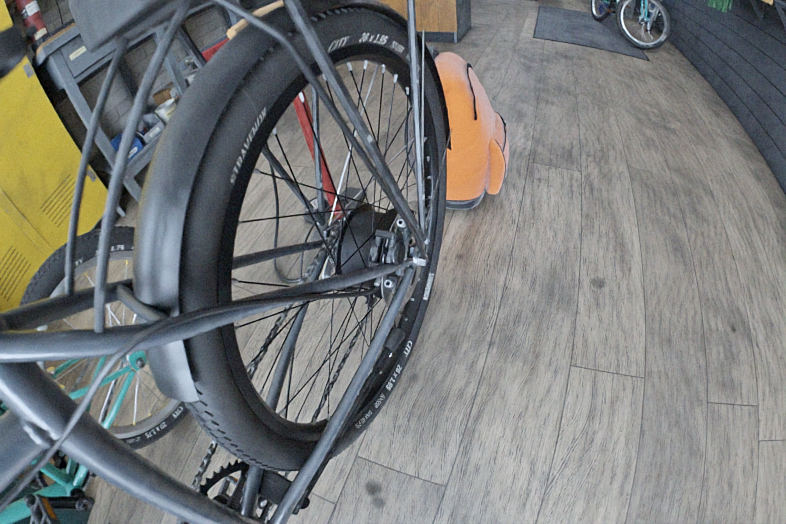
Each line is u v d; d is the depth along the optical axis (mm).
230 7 118
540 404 620
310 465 320
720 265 768
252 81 203
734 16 1178
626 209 944
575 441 558
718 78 1523
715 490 405
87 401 105
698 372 592
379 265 372
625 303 743
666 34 1881
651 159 1102
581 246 869
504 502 499
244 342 761
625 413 574
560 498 487
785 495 314
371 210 491
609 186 1016
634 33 2379
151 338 135
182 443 581
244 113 201
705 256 797
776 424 441
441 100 629
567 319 738
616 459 516
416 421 624
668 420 541
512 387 652
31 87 564
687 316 690
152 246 159
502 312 769
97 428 119
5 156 534
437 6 1844
